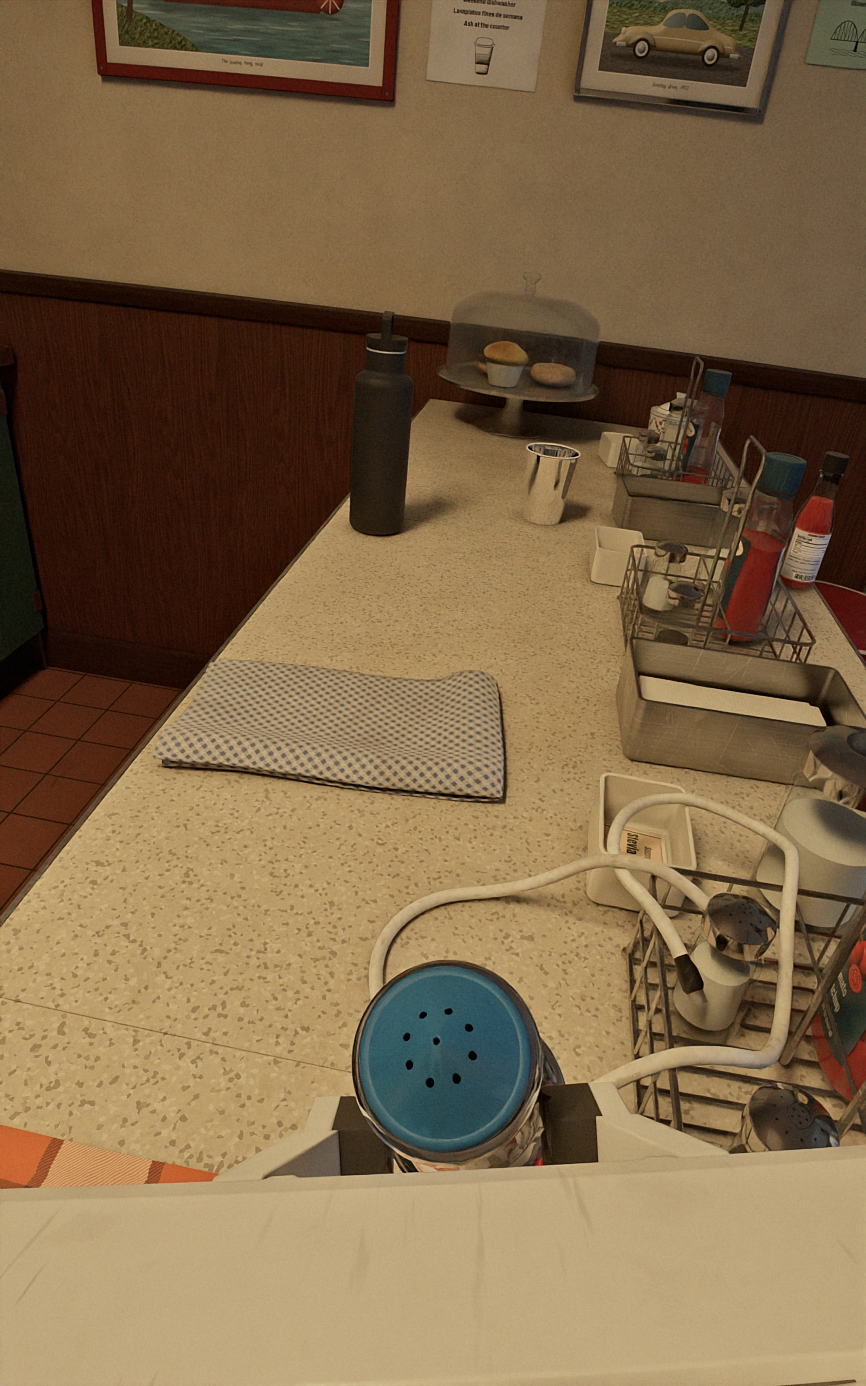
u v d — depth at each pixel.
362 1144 0.136
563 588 0.944
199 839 0.526
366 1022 0.134
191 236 1.701
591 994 0.452
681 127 1.478
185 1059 0.393
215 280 1.741
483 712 0.662
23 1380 0.070
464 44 1.460
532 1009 0.440
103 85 1.576
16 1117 0.359
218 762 0.582
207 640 2.239
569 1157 0.136
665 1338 0.072
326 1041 0.410
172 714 0.644
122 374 1.881
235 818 0.547
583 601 0.918
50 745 2.037
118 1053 0.391
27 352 1.885
